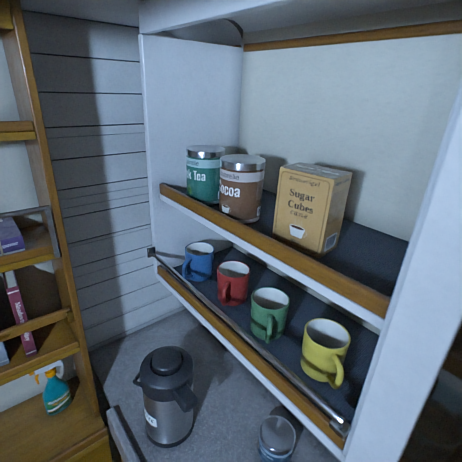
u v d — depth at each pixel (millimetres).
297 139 746
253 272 914
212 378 1130
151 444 916
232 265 803
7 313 971
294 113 736
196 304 741
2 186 847
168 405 832
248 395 1072
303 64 687
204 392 1077
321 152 702
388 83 561
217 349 1255
